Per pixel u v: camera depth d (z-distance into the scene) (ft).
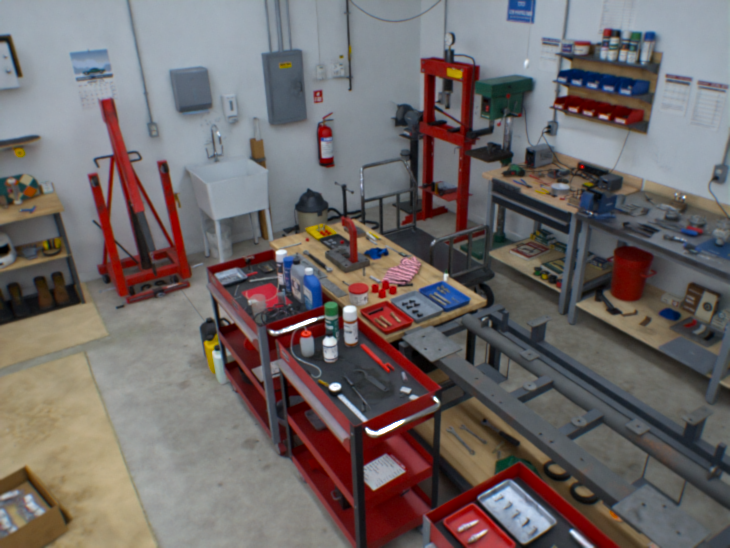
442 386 12.034
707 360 12.427
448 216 21.263
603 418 8.419
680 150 13.811
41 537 9.685
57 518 9.853
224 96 17.482
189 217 18.646
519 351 9.696
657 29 13.495
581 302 14.699
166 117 17.127
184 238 18.826
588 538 6.476
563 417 12.114
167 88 16.838
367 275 12.438
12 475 10.506
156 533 9.937
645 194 14.486
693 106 13.265
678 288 14.819
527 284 16.878
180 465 11.243
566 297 15.183
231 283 11.535
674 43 13.259
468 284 15.110
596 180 15.146
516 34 16.954
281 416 11.642
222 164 18.096
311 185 20.514
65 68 15.346
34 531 9.618
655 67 13.624
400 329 10.605
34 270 16.839
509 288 16.708
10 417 12.512
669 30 13.274
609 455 11.188
